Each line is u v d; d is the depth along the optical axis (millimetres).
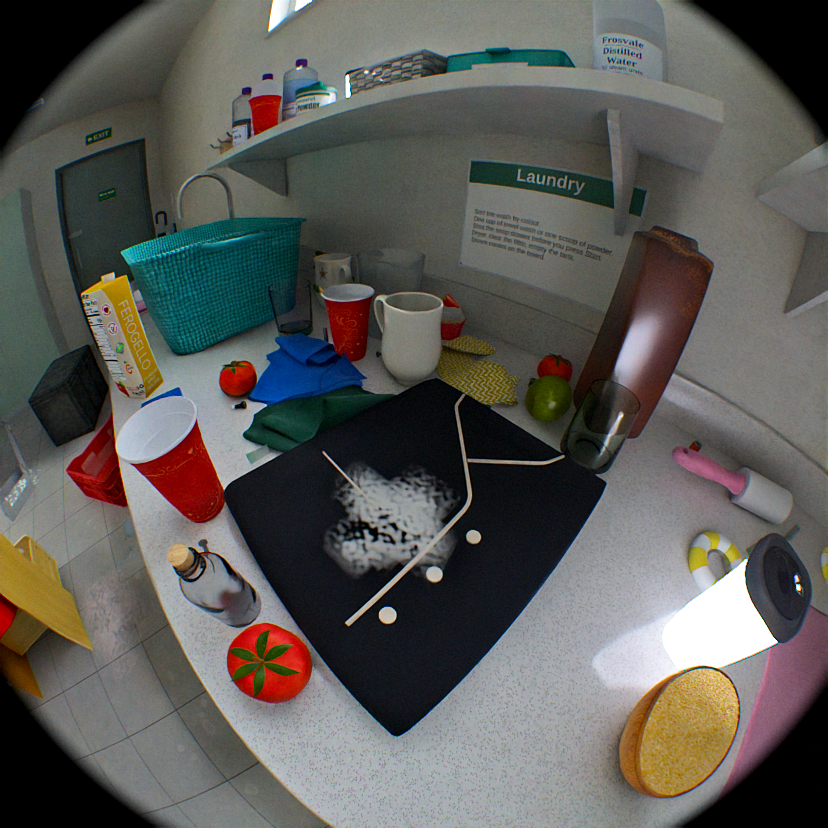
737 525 263
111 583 819
